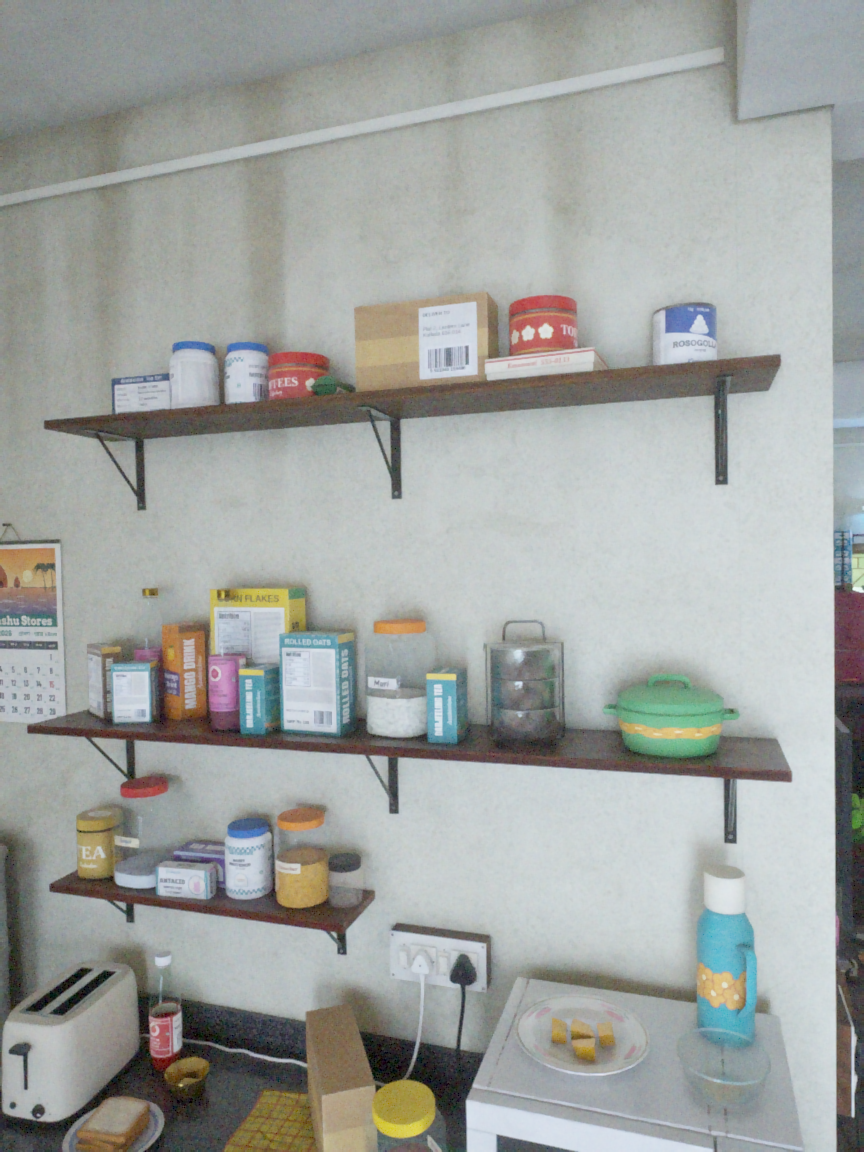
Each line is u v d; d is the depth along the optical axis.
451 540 1.578
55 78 1.662
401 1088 1.274
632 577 1.471
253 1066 1.674
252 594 1.612
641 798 1.480
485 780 1.573
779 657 1.397
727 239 1.401
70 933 1.908
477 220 1.540
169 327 1.765
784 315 1.376
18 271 1.891
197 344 1.578
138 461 1.799
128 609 1.825
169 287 1.762
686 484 1.436
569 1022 1.343
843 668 3.780
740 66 1.270
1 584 1.933
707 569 1.430
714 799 1.439
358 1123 1.324
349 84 1.613
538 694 1.371
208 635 1.760
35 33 1.520
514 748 1.366
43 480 1.888
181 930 1.809
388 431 1.612
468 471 1.562
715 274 1.409
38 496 1.894
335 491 1.653
